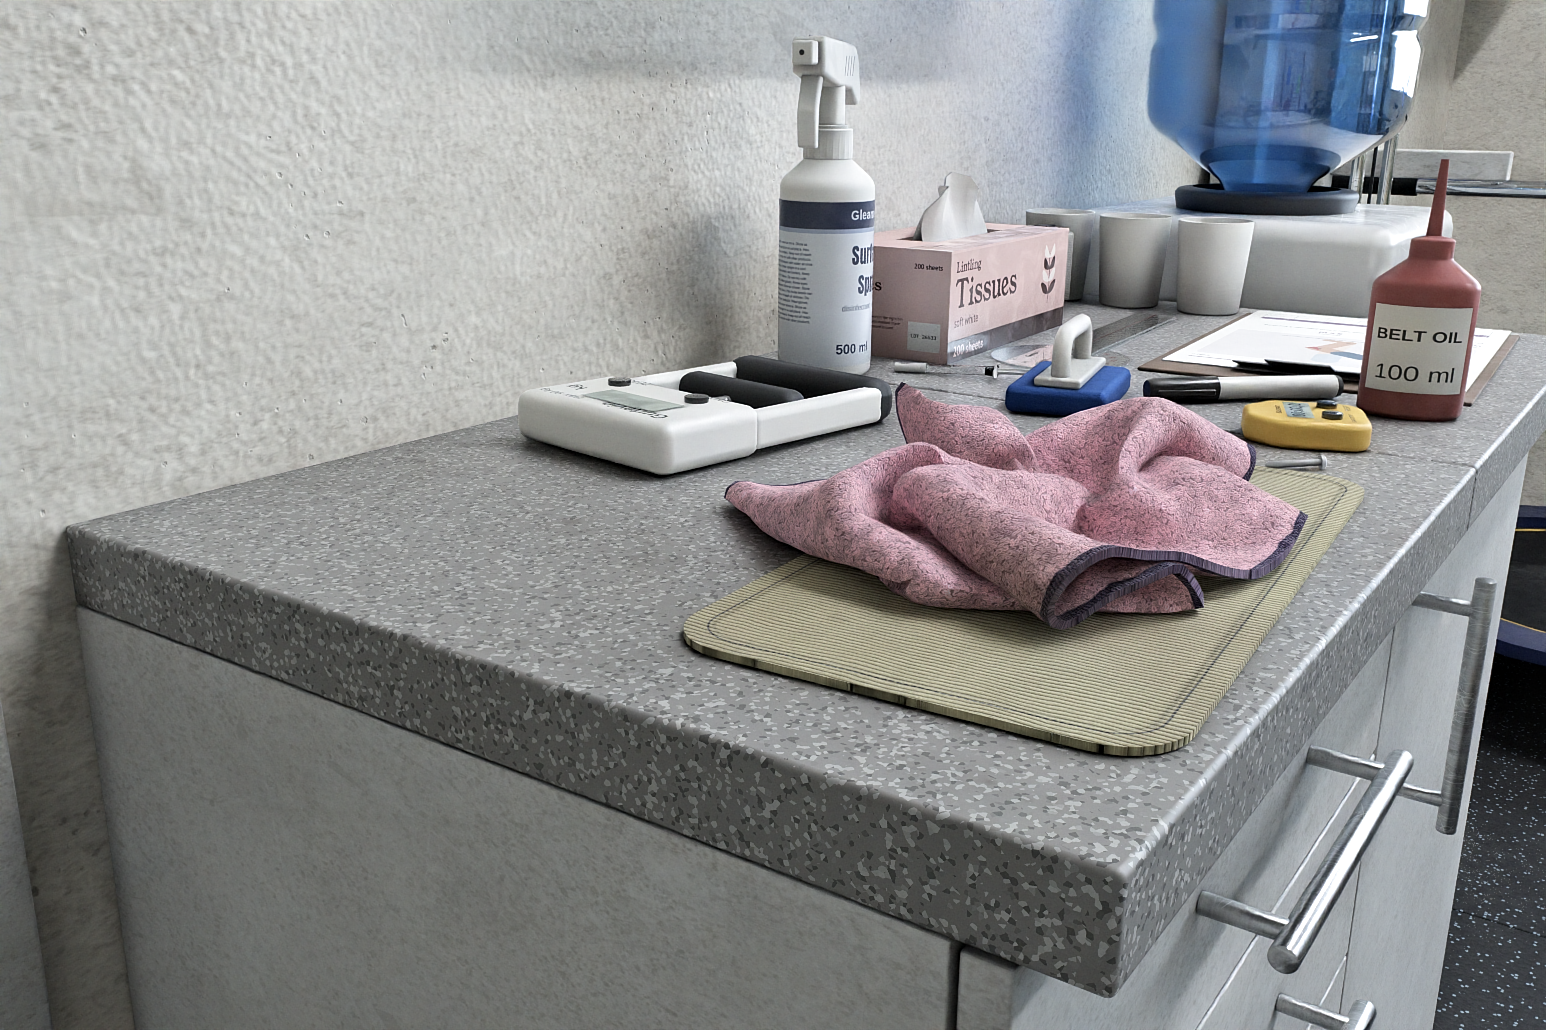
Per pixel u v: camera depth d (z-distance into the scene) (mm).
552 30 851
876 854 415
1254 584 576
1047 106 1438
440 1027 569
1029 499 600
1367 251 1303
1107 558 539
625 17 902
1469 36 3052
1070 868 377
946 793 410
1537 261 3076
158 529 646
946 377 1007
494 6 811
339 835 579
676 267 988
